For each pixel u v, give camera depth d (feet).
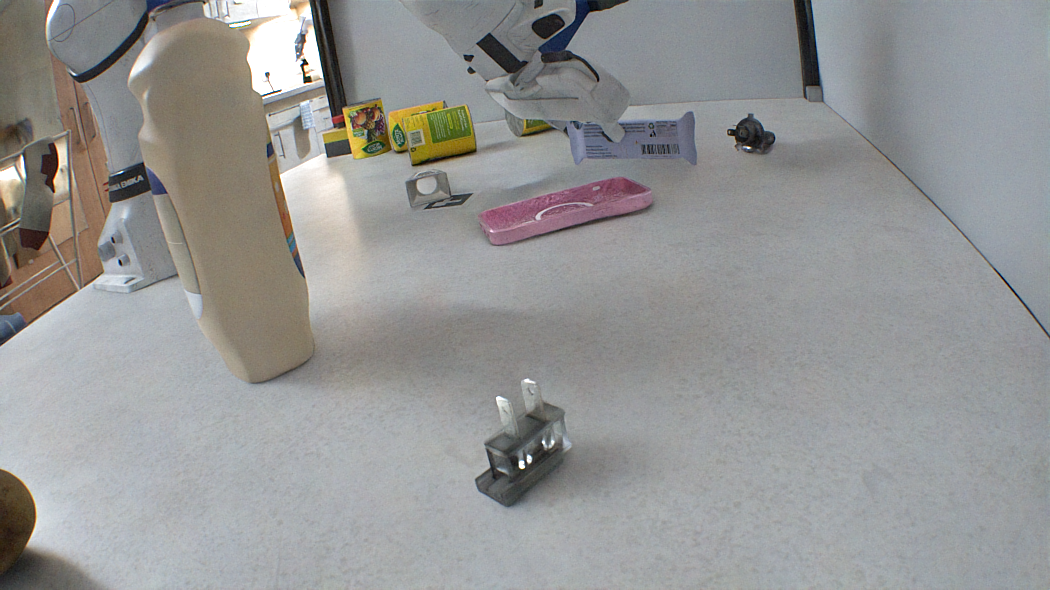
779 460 0.771
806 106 3.164
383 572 0.699
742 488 0.740
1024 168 0.917
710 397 0.931
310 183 3.196
